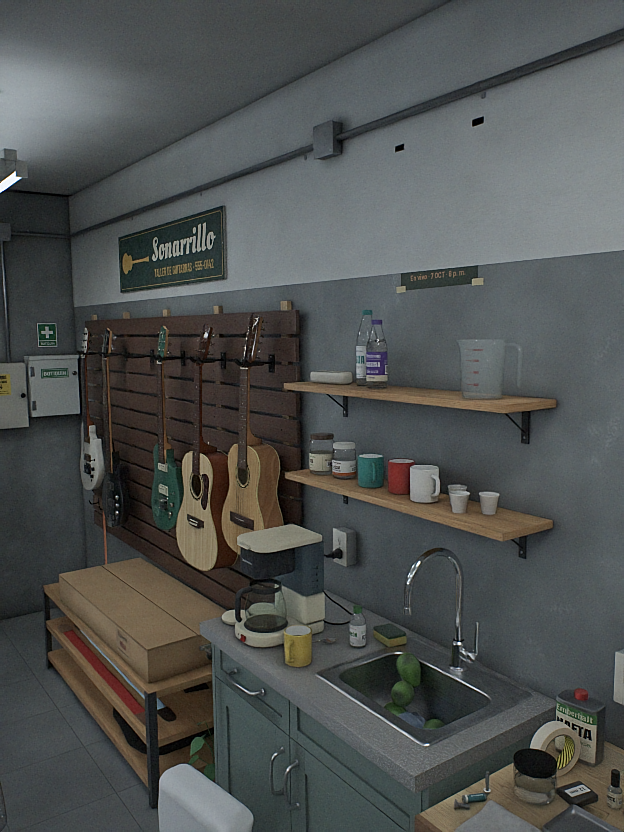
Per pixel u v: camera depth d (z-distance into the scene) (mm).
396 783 1637
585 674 1734
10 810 2777
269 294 2758
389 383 2233
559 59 1641
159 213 3514
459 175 1936
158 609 3186
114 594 3374
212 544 2891
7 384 4413
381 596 2345
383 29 2089
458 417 2008
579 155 1640
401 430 2205
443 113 1966
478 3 1840
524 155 1762
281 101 2592
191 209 3233
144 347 3700
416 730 1677
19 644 4259
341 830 1833
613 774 1453
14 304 4497
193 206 3215
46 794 2871
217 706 2351
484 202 1874
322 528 2589
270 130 2664
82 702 3457
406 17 2010
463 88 1873
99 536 4641
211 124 3024
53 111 2828
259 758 2160
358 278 2317
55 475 4738
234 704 2250
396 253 2161
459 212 1946
